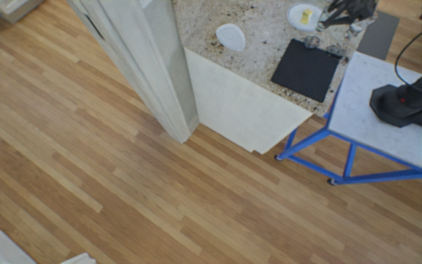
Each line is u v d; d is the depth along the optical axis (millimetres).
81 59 1882
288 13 822
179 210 1419
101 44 606
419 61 1875
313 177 1500
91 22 506
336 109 837
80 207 1426
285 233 1368
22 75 1819
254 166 1529
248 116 1032
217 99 1069
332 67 741
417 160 761
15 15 2022
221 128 1470
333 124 813
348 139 817
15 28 2017
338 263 1306
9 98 1735
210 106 1215
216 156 1556
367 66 913
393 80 887
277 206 1429
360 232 1370
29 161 1542
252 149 1482
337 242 1349
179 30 735
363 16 432
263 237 1359
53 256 1320
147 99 897
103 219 1398
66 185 1479
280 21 827
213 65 807
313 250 1332
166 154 1562
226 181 1490
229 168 1523
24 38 1971
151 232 1370
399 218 1401
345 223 1390
